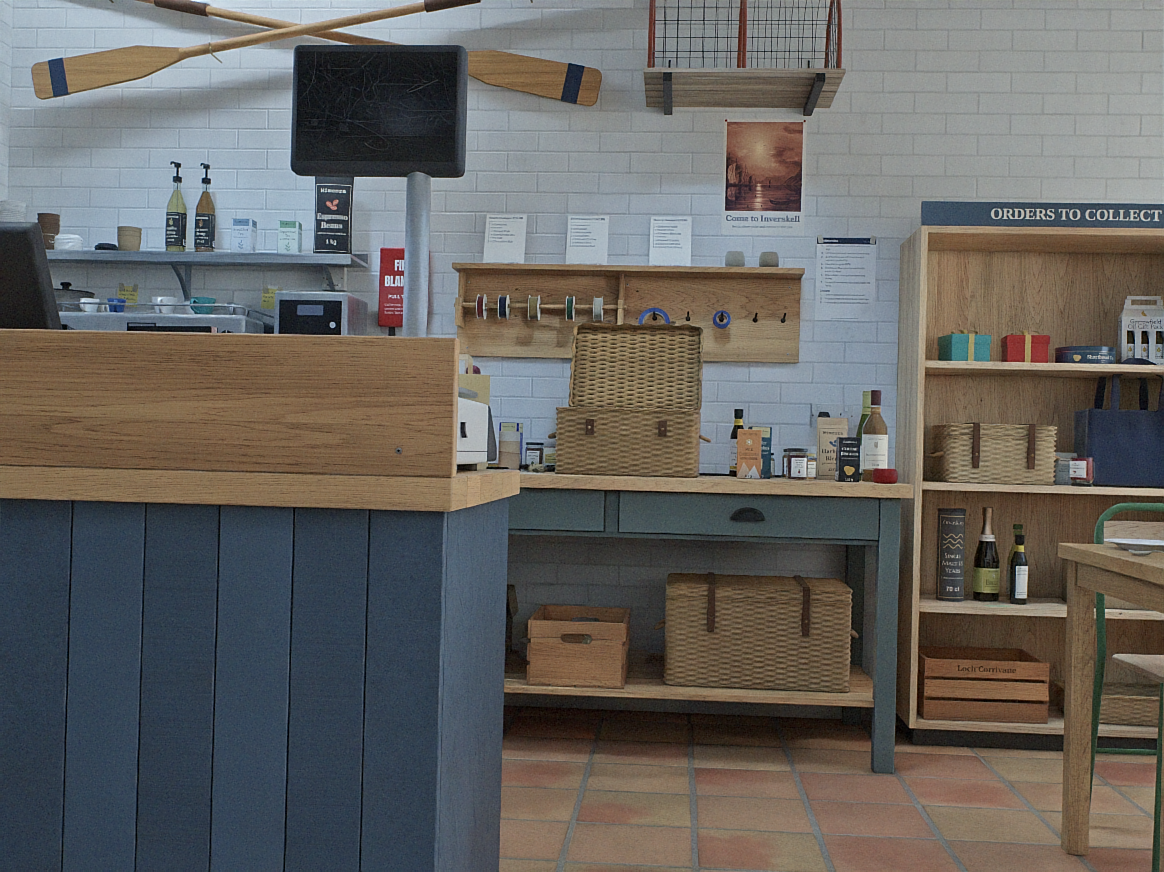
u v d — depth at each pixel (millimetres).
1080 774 3007
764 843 3033
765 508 3768
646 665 4279
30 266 1796
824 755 3942
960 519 4236
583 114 4586
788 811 3311
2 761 1555
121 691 1544
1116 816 3347
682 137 4559
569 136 4589
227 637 1535
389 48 1636
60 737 1549
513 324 4577
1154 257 4414
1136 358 4191
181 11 4666
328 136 1640
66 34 4732
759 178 4535
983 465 4145
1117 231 4062
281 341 1493
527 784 3512
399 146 1633
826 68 4106
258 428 1494
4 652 1556
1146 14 4443
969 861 2938
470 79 4618
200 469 1499
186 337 1502
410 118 1632
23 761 1553
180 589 1540
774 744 4074
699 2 4559
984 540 4285
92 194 4719
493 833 2011
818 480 4013
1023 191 4469
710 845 3006
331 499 1487
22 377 1516
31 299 1819
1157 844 2802
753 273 4394
